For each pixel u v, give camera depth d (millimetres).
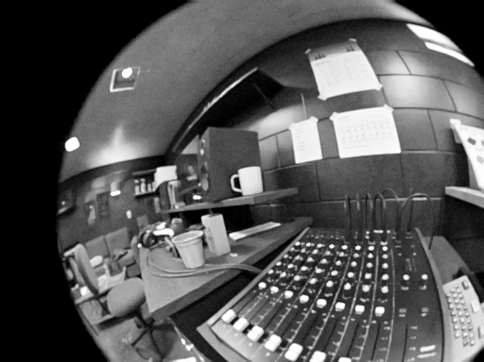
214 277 284
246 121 842
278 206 861
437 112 300
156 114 895
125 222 1445
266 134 788
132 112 584
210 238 405
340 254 266
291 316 170
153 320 576
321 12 219
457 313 67
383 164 525
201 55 468
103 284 370
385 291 152
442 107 270
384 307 141
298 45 501
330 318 154
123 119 555
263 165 850
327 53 456
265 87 621
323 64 497
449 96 210
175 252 388
